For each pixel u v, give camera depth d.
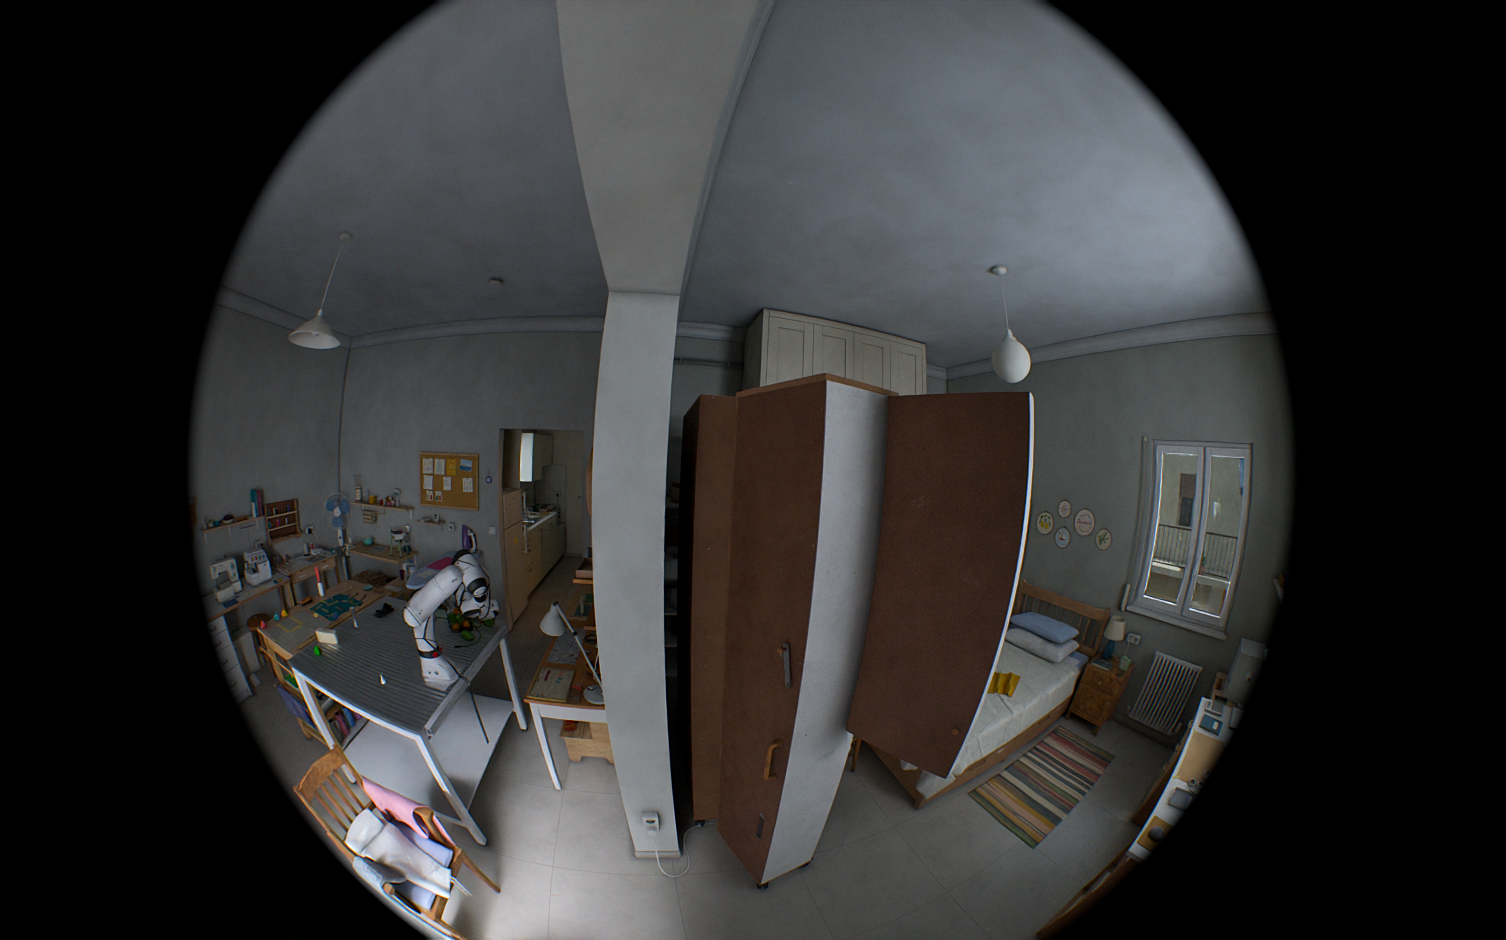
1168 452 1.391
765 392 1.025
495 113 0.662
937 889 0.714
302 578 1.483
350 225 0.820
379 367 2.608
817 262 2.075
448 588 1.161
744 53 0.584
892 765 1.692
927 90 0.623
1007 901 0.423
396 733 1.067
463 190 1.054
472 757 1.223
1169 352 1.260
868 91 0.708
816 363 3.055
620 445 0.994
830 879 0.951
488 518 3.075
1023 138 0.646
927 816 1.269
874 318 2.900
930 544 0.805
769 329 2.945
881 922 0.604
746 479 1.103
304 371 1.669
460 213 1.226
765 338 2.942
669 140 0.386
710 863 1.082
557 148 0.983
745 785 1.049
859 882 0.900
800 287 2.477
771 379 2.972
